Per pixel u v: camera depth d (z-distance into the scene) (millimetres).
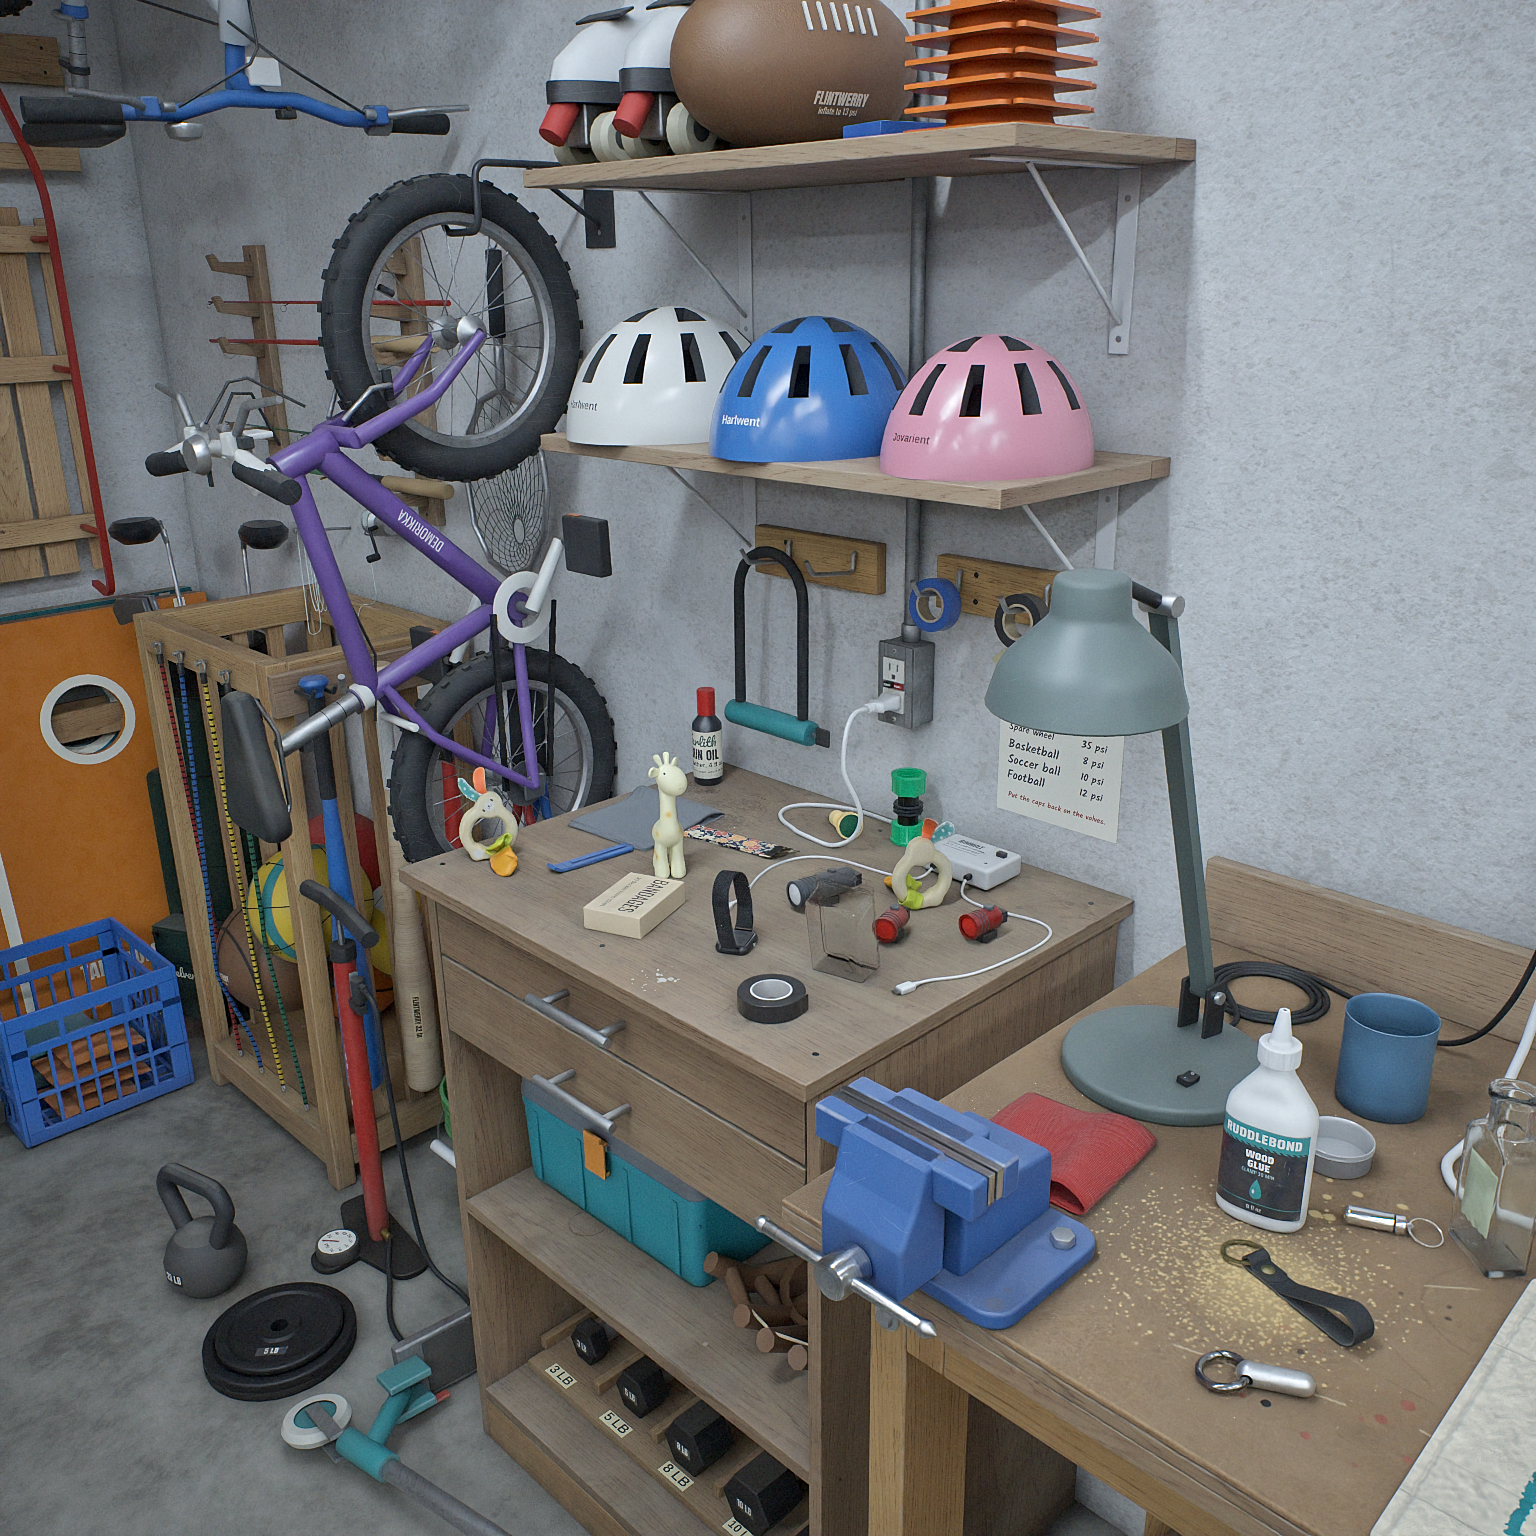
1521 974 1284
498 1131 1905
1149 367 1438
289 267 2645
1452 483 1255
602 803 1926
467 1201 1890
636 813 1873
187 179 2853
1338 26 1230
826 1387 1412
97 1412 2086
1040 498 1300
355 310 1781
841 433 1454
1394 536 1303
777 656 1945
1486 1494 826
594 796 2254
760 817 1868
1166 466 1443
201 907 2798
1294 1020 1340
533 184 1617
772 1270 1698
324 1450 1964
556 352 2017
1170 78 1348
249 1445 2023
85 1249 2436
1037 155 1257
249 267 2701
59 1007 2687
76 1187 2603
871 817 1863
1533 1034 1165
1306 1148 1026
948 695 1740
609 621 2202
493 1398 1988
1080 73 1413
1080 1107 1216
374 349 2325
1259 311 1342
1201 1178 1119
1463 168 1187
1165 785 1547
